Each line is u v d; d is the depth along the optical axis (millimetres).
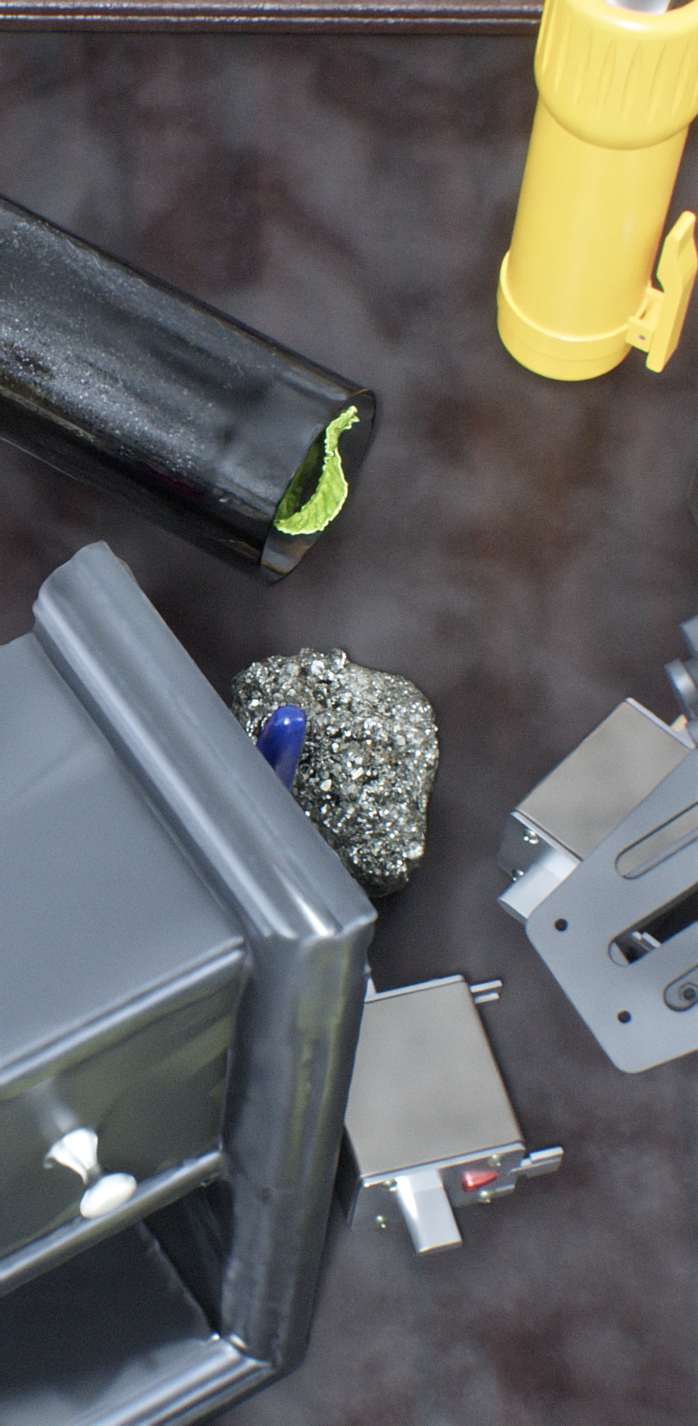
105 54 1160
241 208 1127
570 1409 924
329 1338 934
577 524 1066
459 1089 938
